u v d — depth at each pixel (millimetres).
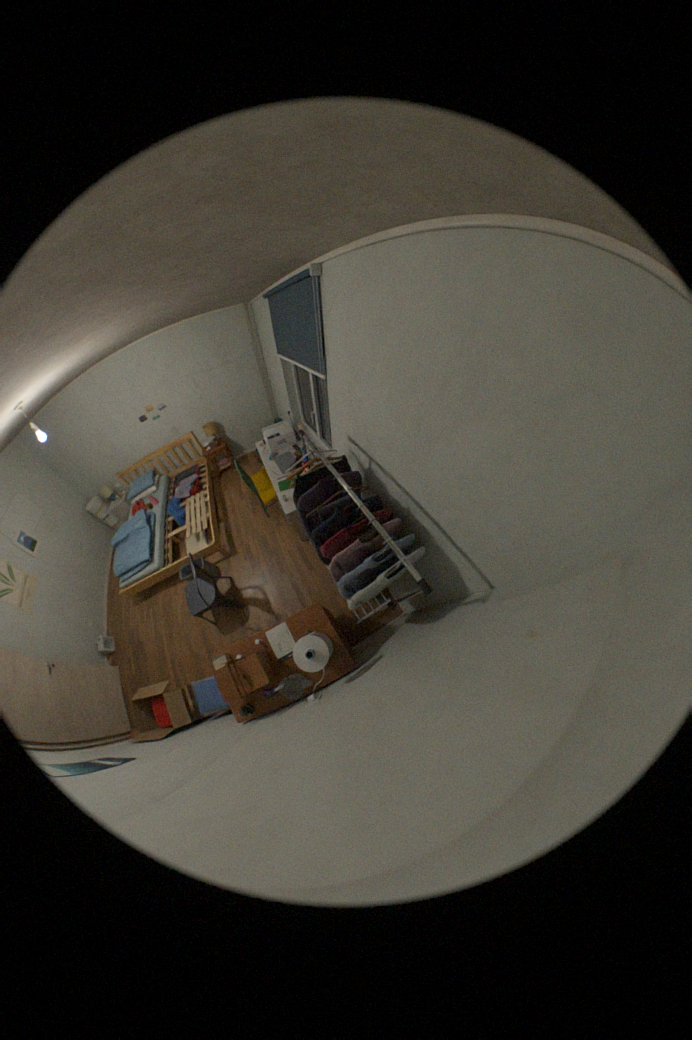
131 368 1429
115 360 1219
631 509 168
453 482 651
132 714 836
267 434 2293
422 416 640
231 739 456
